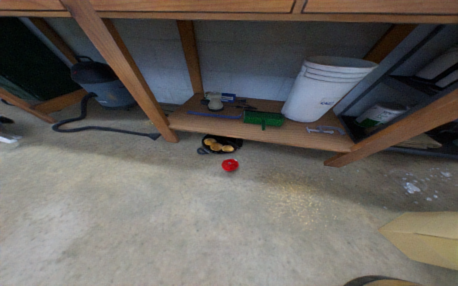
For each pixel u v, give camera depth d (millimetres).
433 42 625
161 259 471
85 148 869
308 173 749
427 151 767
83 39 941
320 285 430
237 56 843
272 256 481
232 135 700
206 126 756
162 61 971
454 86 475
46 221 554
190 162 796
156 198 632
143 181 698
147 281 431
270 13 271
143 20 772
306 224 559
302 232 538
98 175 721
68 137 948
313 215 586
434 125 420
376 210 605
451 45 622
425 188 690
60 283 425
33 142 905
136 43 895
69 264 458
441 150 775
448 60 578
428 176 745
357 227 554
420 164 809
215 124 772
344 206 616
